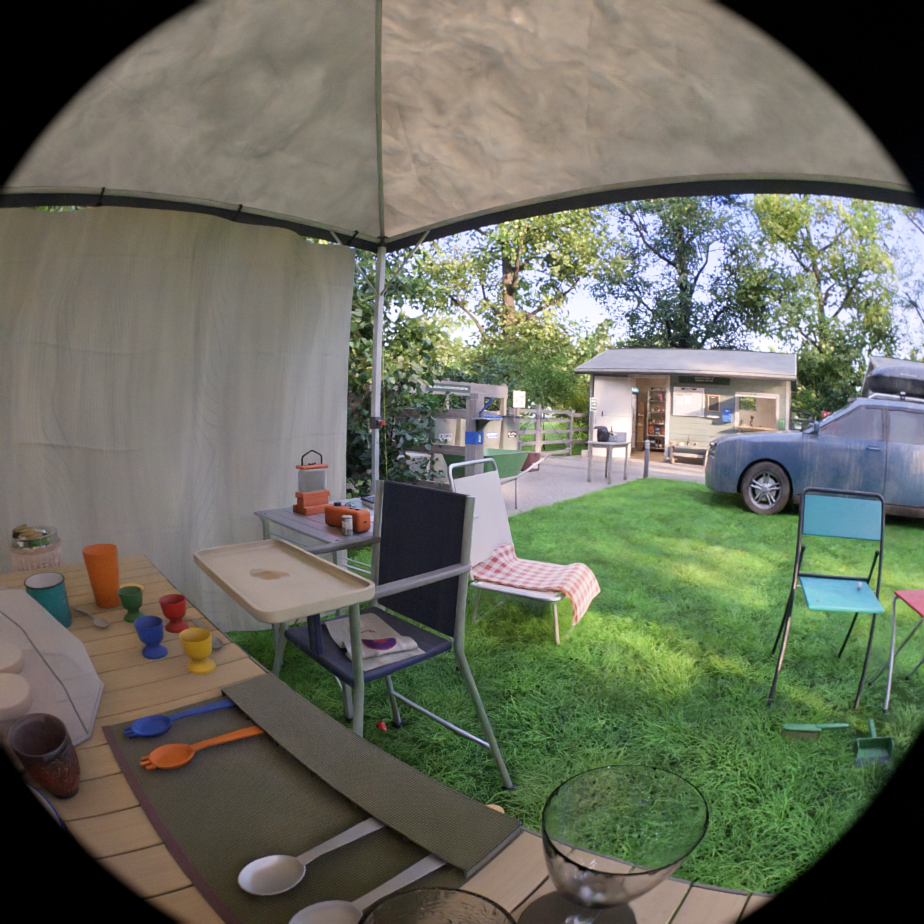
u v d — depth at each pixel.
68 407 1.271
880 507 1.383
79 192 1.095
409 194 1.957
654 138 1.256
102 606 0.670
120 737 0.361
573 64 1.079
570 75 1.128
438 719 1.275
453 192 1.873
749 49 0.728
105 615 0.648
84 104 0.793
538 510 5.075
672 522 4.564
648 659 1.896
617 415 11.798
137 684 0.479
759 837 0.759
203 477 1.753
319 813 0.331
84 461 1.342
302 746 0.414
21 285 1.011
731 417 9.904
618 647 2.062
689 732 1.334
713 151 1.191
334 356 2.150
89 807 0.241
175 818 0.275
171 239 1.427
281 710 0.474
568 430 11.694
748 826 0.807
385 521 1.249
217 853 0.250
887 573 2.394
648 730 1.347
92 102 0.809
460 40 1.094
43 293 1.088
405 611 1.194
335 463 2.222
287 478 2.006
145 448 1.509
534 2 0.871
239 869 0.239
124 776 0.306
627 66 1.010
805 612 2.130
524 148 1.521
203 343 1.656
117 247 1.281
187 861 0.228
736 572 2.885
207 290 1.624
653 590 2.747
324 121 1.452
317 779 0.379
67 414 1.271
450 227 2.058
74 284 1.195
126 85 0.840
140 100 0.938
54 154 0.892
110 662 0.510
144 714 0.421
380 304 2.307
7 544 1.070
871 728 0.971
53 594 0.541
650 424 14.535
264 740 0.428
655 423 14.135
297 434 2.032
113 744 0.344
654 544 3.742
